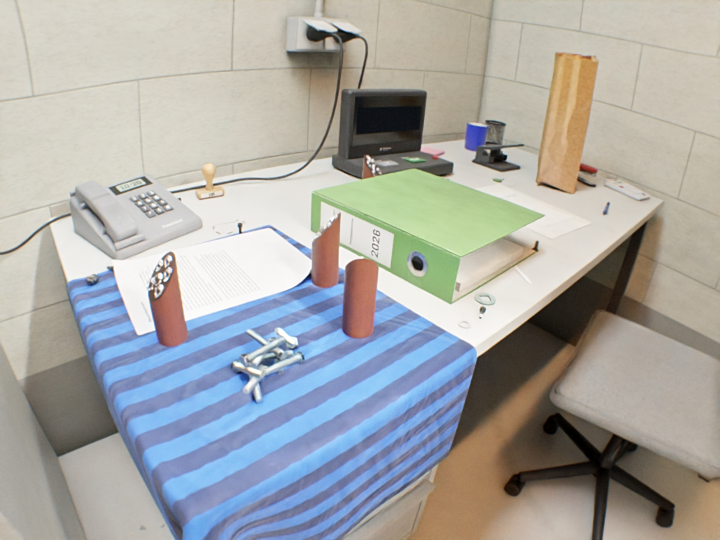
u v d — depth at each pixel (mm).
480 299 649
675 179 1295
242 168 1185
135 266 660
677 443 737
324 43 1128
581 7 1340
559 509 1084
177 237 764
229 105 1078
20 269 844
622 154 1424
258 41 1050
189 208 813
